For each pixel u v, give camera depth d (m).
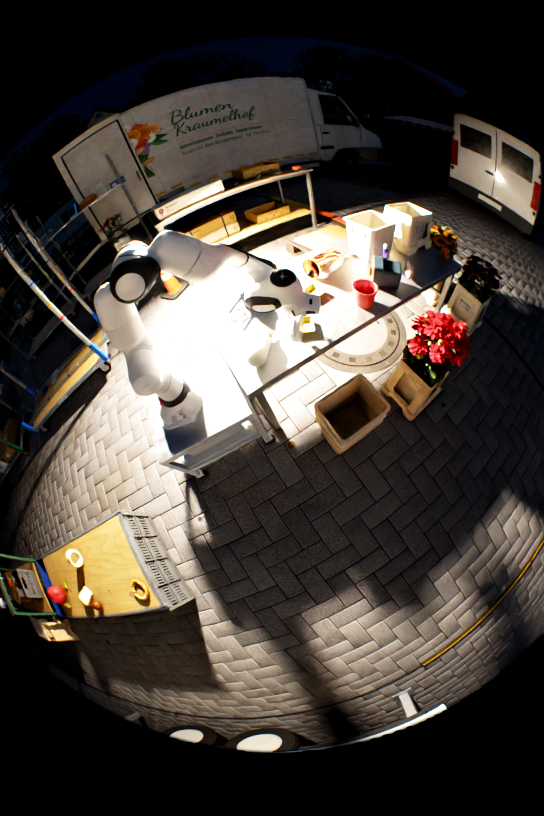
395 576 0.852
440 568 0.794
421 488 1.036
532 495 0.749
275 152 2.641
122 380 1.764
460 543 0.825
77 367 1.697
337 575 0.928
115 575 0.765
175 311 2.001
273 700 0.463
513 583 0.495
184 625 0.856
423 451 1.118
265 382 0.877
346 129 2.438
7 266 2.636
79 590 0.701
